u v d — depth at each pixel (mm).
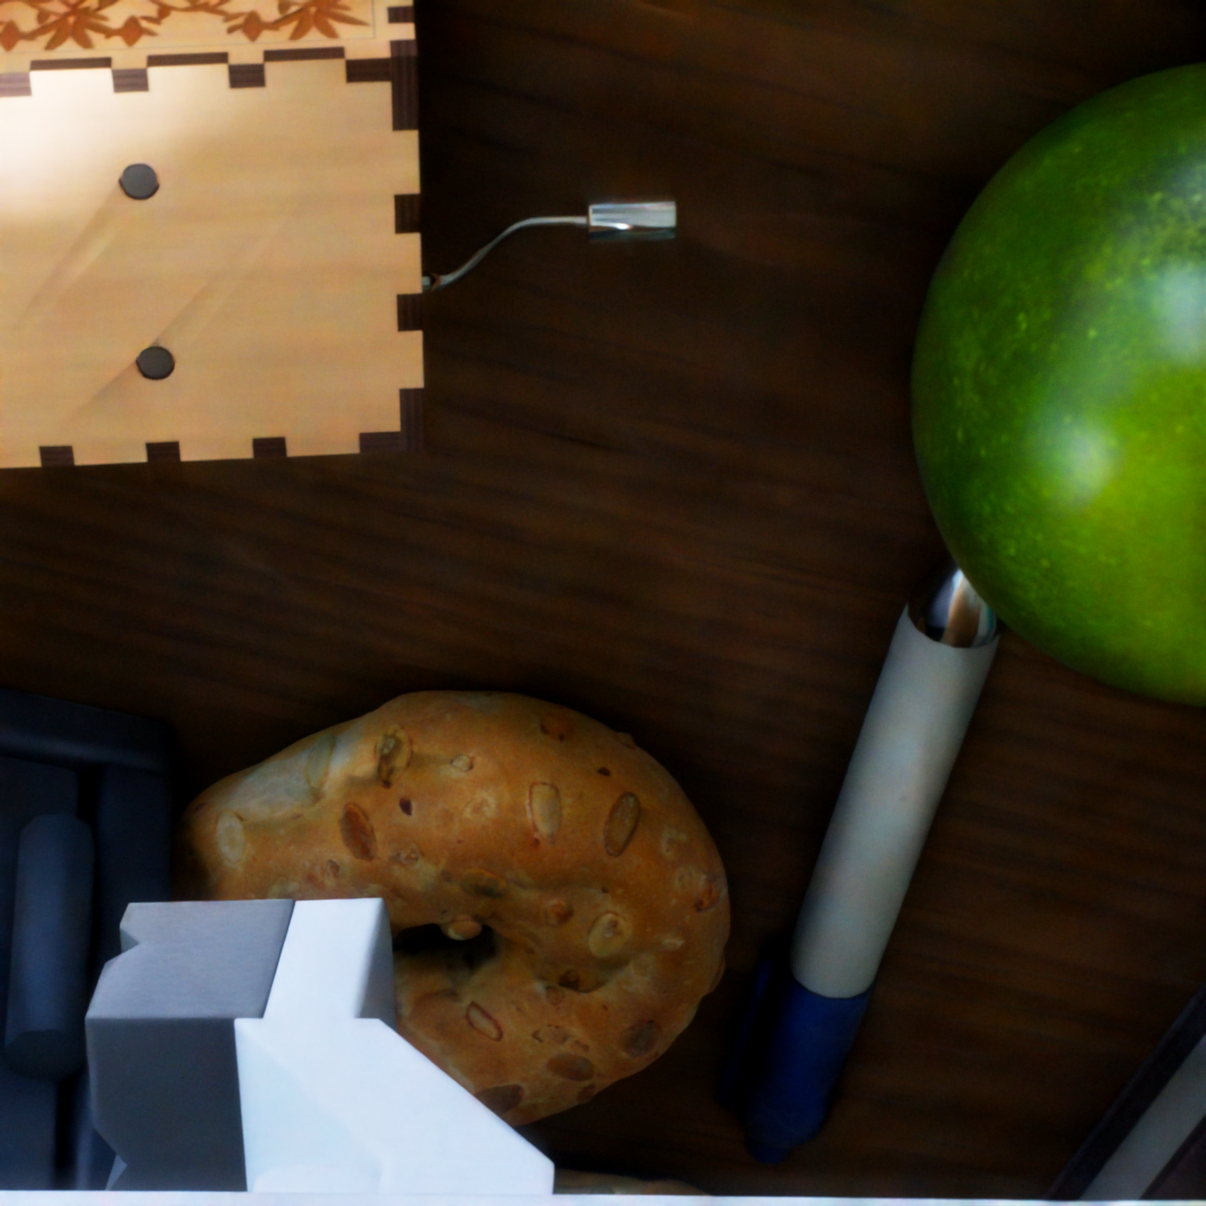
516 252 417
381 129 358
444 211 413
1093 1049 531
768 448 441
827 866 487
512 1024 494
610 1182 548
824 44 397
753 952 514
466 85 400
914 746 463
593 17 394
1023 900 506
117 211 365
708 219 414
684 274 420
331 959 169
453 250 417
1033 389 370
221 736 478
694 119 404
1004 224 383
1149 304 361
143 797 460
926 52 398
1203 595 373
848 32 396
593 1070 496
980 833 495
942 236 417
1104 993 522
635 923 468
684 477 444
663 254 418
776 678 471
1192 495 364
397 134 359
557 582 457
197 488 444
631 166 409
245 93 355
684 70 399
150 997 166
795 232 416
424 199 411
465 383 432
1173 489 364
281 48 355
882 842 476
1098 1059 533
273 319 374
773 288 422
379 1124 150
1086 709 477
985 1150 550
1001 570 383
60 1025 412
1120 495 367
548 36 395
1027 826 494
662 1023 485
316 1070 156
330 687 471
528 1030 493
